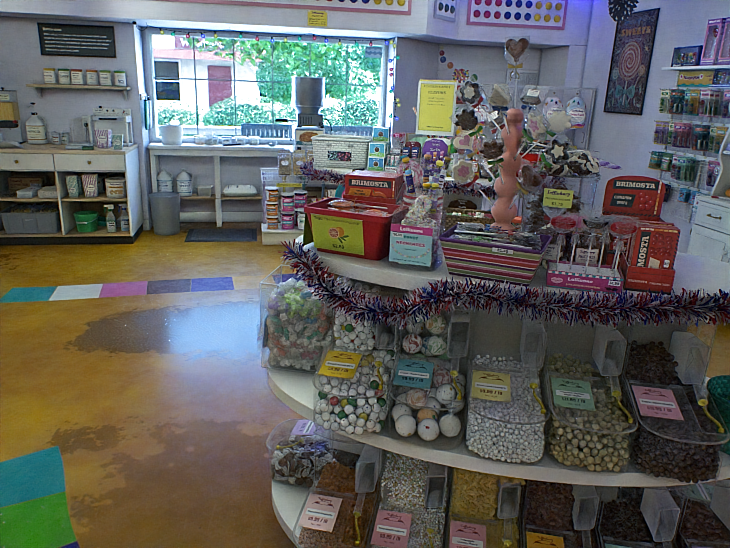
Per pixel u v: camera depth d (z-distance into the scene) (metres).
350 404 1.535
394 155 3.249
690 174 4.867
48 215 5.436
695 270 1.638
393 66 6.017
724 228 4.039
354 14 5.473
